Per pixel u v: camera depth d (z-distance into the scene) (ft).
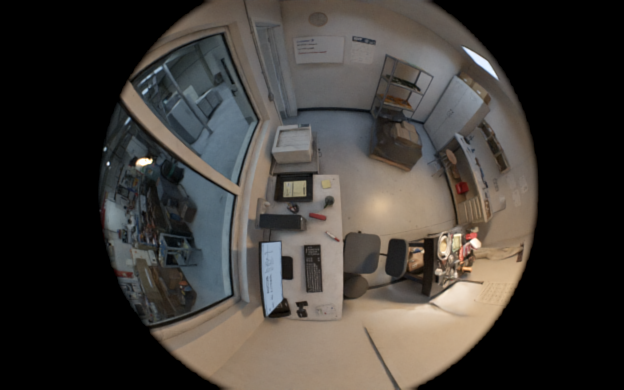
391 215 5.704
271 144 4.102
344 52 4.093
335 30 2.744
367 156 6.958
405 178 6.404
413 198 5.954
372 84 6.047
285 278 2.808
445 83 3.574
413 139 5.024
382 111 7.895
